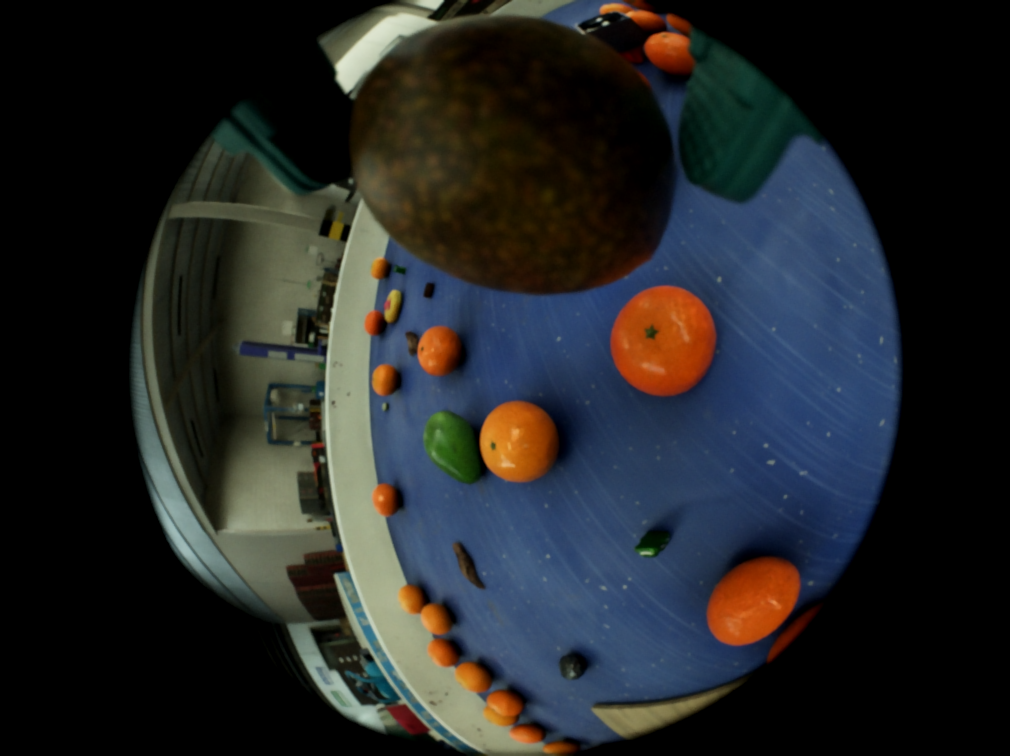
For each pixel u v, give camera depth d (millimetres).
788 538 81
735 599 70
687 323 111
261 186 4929
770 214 102
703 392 140
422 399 410
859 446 55
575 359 212
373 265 601
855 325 63
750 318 119
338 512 516
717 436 131
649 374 125
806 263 88
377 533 531
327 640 10506
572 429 209
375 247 702
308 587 6338
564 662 155
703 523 127
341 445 600
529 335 251
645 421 166
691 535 131
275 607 6111
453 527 327
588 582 178
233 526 4196
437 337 298
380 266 602
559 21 243
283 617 6769
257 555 4881
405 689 540
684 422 147
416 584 432
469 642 293
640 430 168
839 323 73
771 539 90
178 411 3109
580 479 198
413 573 440
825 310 81
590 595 174
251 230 5519
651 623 130
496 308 290
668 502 147
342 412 632
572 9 209
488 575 269
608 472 182
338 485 551
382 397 576
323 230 3363
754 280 116
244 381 7595
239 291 6179
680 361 114
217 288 5344
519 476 186
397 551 505
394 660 307
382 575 467
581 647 165
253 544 4686
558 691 164
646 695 96
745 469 114
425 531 391
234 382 7252
